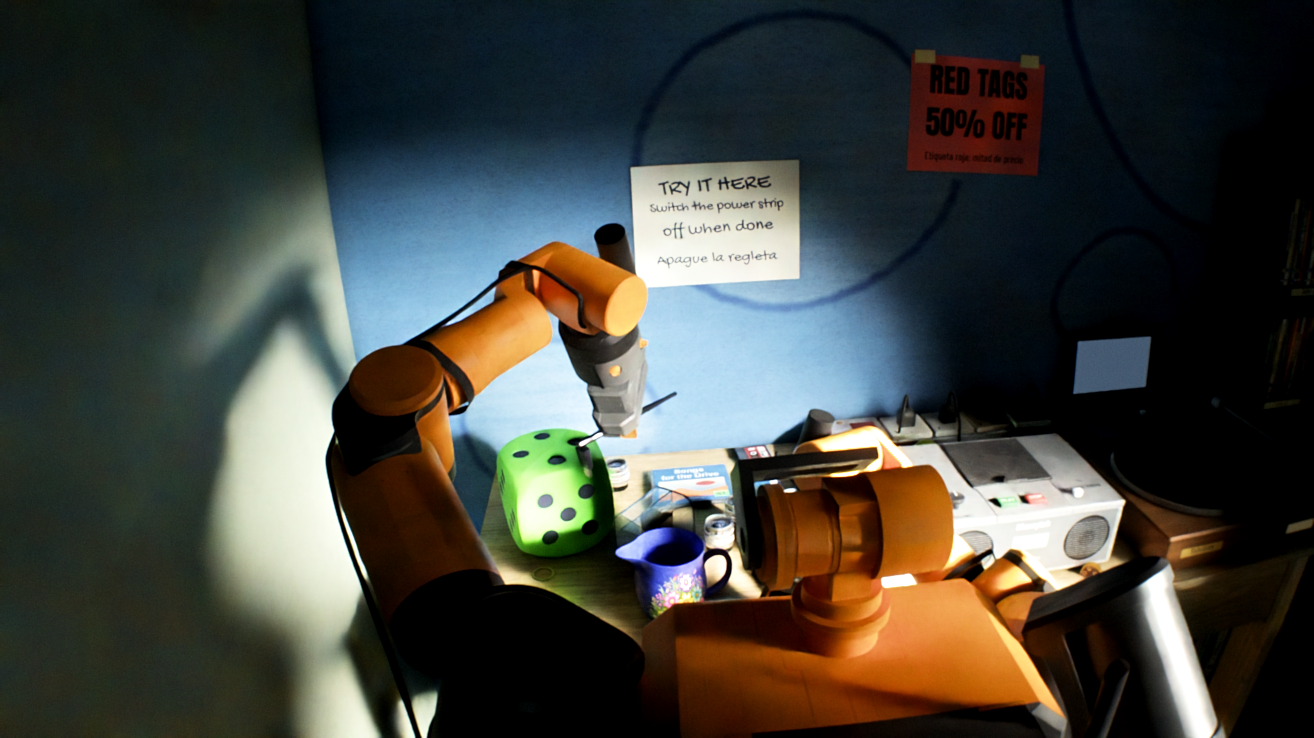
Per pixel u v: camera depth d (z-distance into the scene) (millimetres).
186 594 761
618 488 1403
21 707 466
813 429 929
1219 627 1115
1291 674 1740
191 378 824
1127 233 1432
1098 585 482
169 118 774
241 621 881
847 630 441
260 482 987
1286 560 1035
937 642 460
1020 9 1258
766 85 1295
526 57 1252
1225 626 1116
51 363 568
